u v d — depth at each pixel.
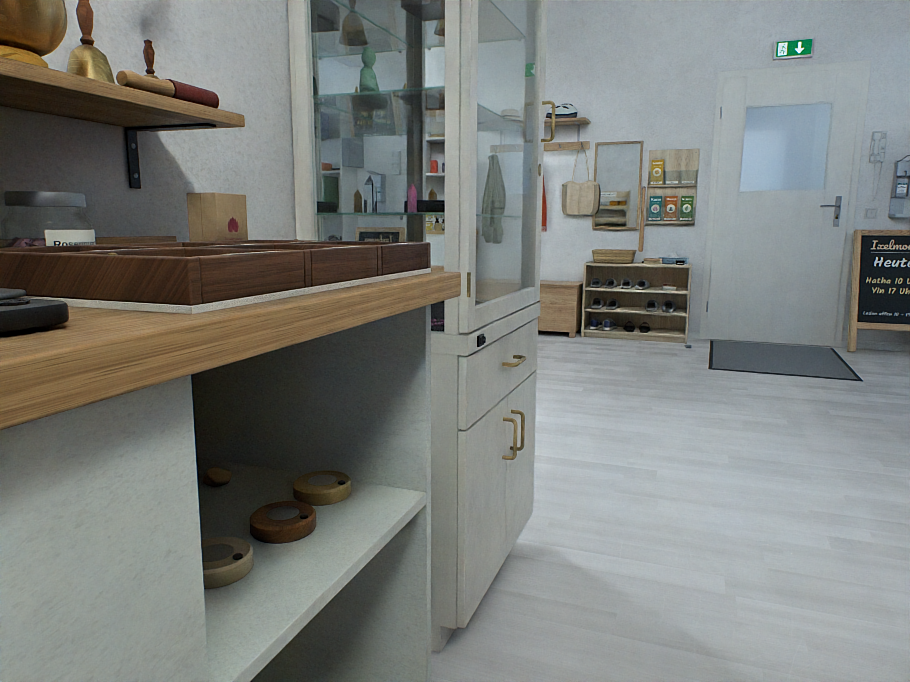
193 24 1.155
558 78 5.753
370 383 0.989
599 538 2.064
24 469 0.367
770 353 5.006
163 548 0.467
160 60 1.091
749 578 1.838
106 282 0.521
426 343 0.947
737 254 5.438
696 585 1.800
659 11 5.397
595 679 1.428
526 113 1.841
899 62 4.893
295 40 1.384
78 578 0.404
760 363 4.645
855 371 4.431
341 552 0.804
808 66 5.082
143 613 0.454
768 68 5.176
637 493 2.409
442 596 1.466
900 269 4.973
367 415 0.999
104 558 0.421
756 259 5.394
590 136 5.733
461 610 1.456
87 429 0.403
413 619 1.026
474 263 1.361
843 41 4.993
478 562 1.529
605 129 5.681
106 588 0.424
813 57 5.074
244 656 0.612
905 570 1.890
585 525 2.152
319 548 0.813
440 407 1.396
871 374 4.345
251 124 1.315
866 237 5.071
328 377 1.013
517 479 1.831
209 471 0.993
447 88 1.285
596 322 5.657
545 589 1.775
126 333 0.409
